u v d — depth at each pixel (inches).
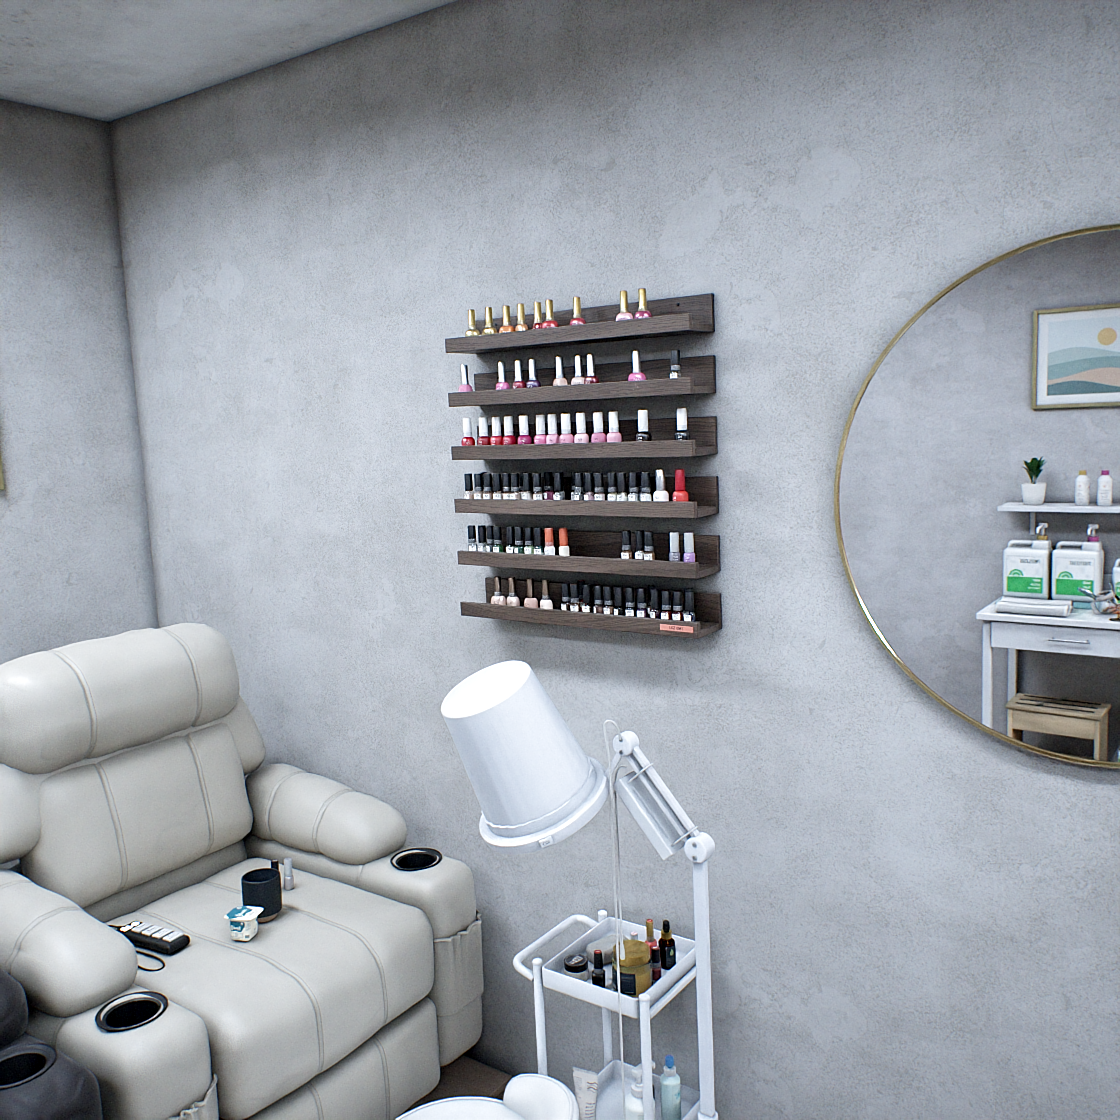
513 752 66.45
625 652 85.63
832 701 75.71
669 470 80.96
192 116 107.87
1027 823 68.96
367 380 98.49
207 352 111.66
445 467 94.30
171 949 82.13
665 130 77.33
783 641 77.32
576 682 88.96
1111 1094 68.25
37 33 90.02
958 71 65.30
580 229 82.70
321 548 105.39
